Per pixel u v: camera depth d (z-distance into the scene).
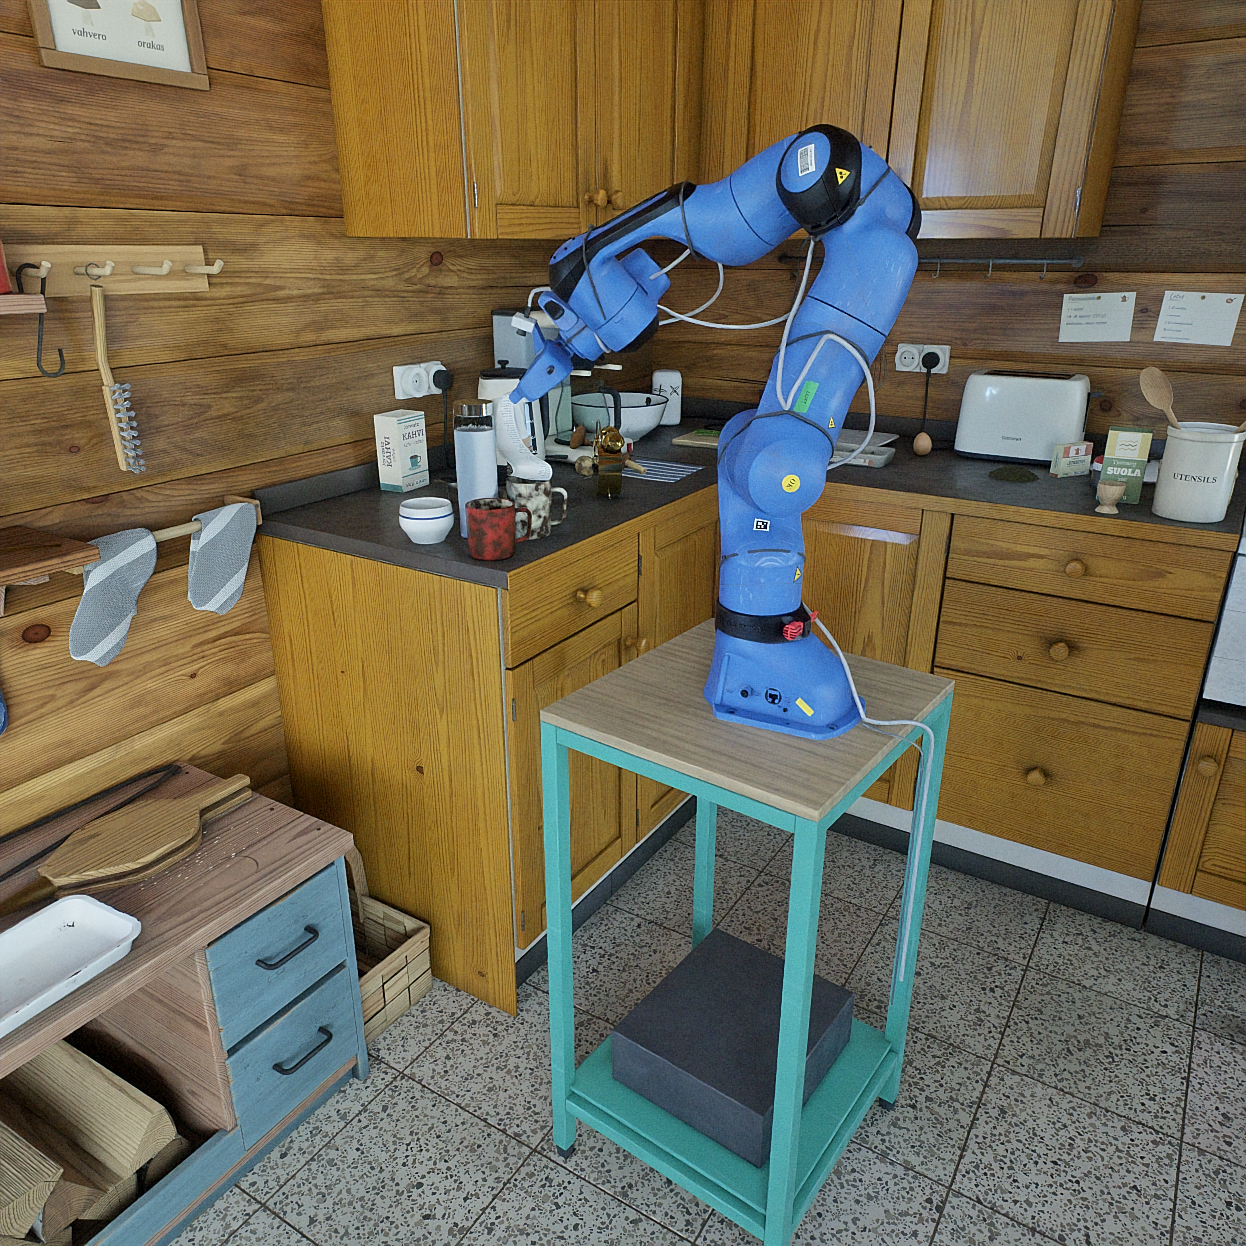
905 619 2.152
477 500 1.631
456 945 1.933
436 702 1.736
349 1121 1.690
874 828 2.435
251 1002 1.499
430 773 1.808
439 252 2.126
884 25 2.058
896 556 2.115
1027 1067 1.803
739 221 1.273
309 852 1.543
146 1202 1.413
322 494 1.964
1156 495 1.875
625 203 2.125
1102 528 1.871
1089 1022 1.907
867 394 2.647
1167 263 2.201
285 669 1.947
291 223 1.805
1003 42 1.960
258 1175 1.594
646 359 2.933
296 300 1.841
